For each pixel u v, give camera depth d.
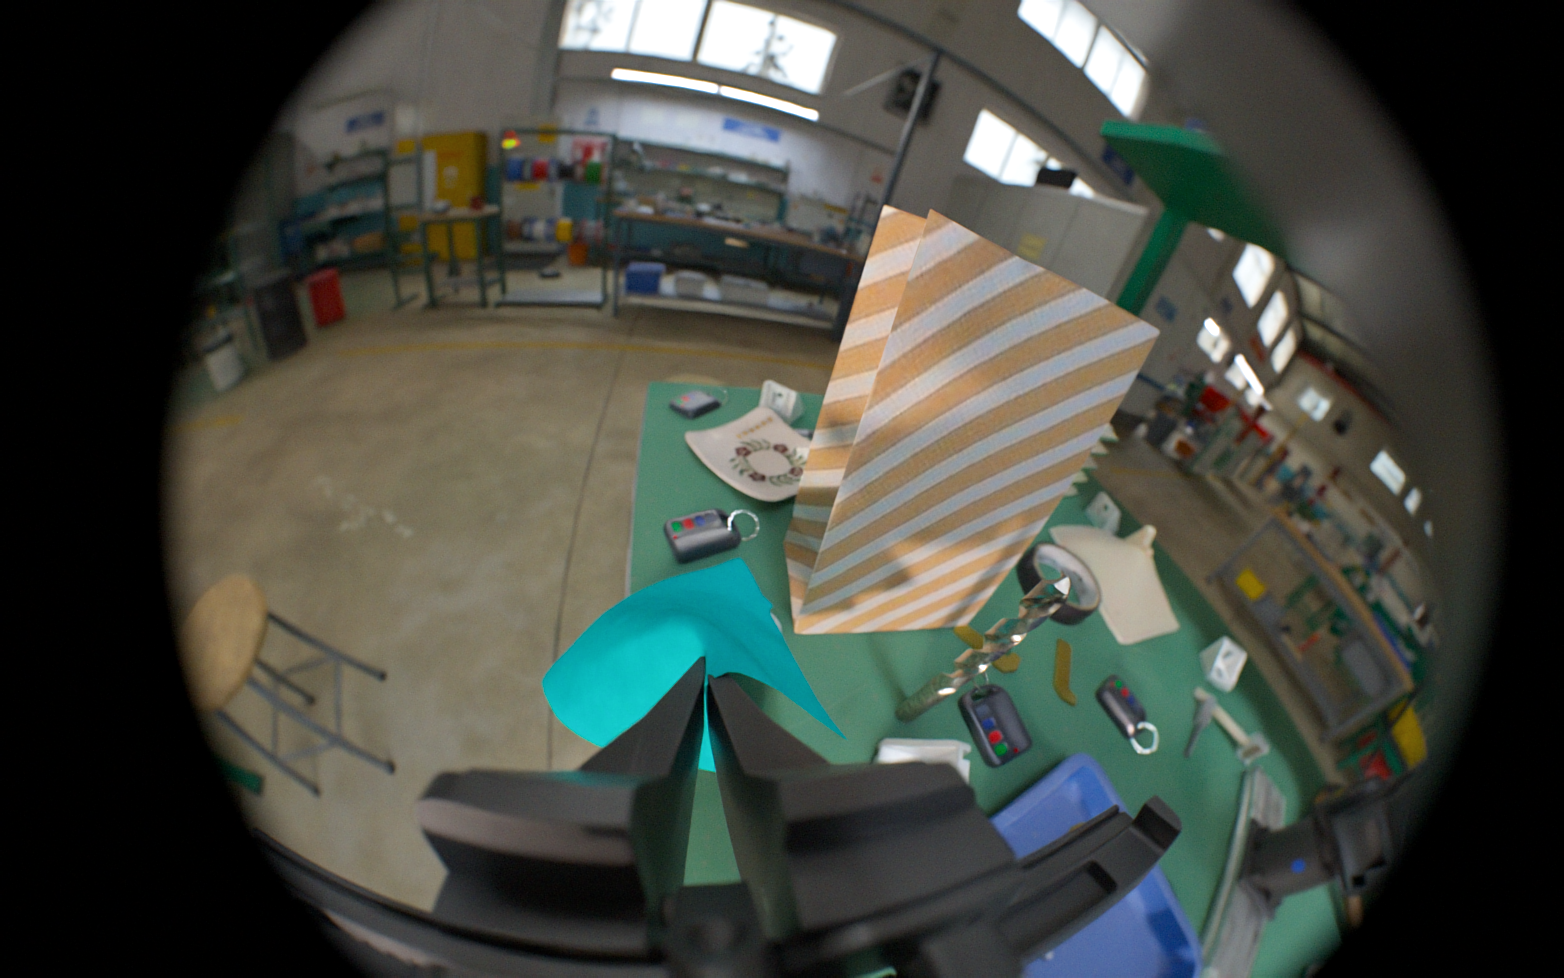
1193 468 4.555
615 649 0.128
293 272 1.814
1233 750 0.232
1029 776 0.198
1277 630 1.746
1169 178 0.317
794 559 0.280
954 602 0.254
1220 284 7.751
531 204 3.182
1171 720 0.252
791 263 3.263
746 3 2.514
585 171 2.041
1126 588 0.343
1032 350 0.149
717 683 0.089
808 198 4.469
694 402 0.399
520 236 2.173
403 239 1.662
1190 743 0.230
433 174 1.556
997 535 0.217
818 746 0.189
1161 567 0.456
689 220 2.345
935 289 0.121
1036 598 0.131
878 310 0.162
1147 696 0.269
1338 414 11.651
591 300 2.696
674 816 0.054
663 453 0.337
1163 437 4.968
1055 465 0.188
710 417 0.404
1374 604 1.504
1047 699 0.248
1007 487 0.194
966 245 0.114
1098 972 0.096
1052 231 3.535
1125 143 0.302
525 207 3.172
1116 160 4.944
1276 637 1.687
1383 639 0.936
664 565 0.250
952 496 0.192
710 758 0.127
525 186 3.005
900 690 0.229
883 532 0.197
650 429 0.358
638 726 0.064
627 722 0.124
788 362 2.784
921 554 0.215
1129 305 0.504
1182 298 3.440
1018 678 0.258
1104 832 0.051
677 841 0.055
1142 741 0.231
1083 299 0.135
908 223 0.135
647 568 0.243
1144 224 2.606
